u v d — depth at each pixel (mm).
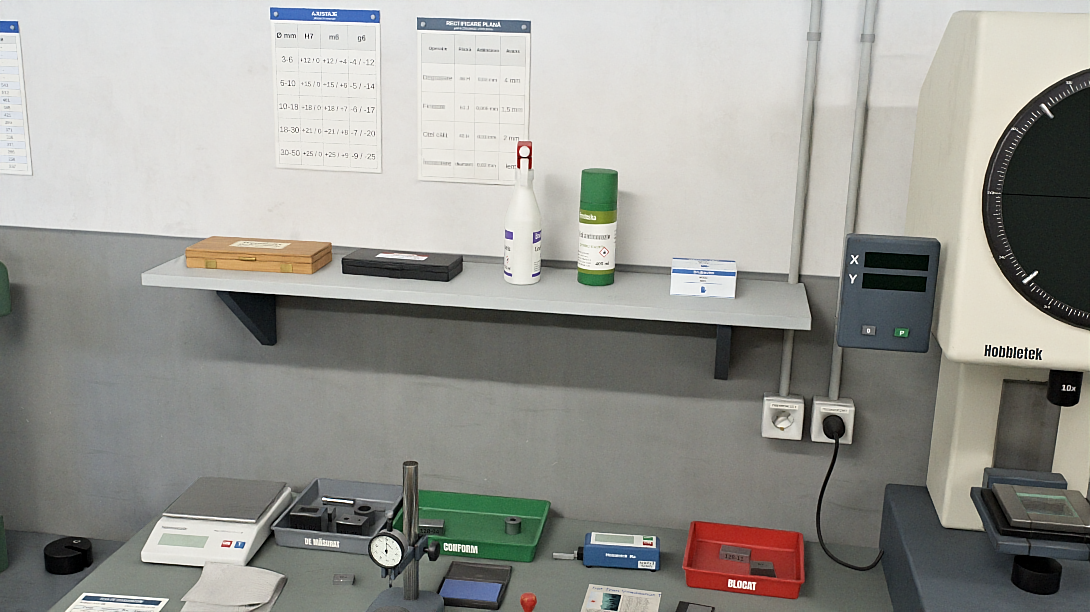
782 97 2014
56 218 2300
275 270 2054
